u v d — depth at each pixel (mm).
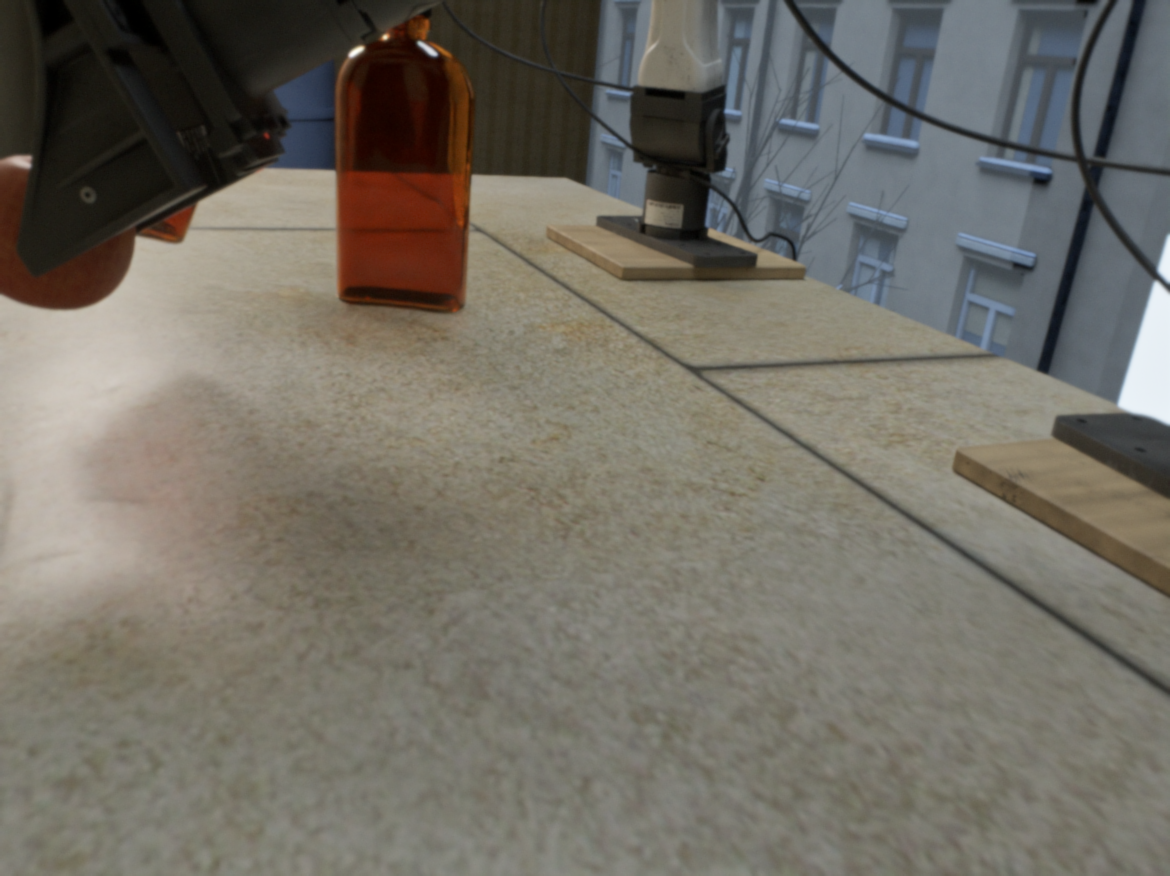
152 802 240
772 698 303
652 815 252
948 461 506
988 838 253
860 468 487
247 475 419
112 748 256
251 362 557
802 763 276
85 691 277
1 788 239
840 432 533
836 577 379
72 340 567
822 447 509
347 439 465
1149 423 521
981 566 398
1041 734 297
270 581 341
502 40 3544
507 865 232
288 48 354
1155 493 454
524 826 244
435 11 3416
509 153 3715
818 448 507
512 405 528
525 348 628
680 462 474
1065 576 396
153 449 435
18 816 231
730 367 628
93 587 327
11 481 394
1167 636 358
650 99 859
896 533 421
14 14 2303
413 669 301
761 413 551
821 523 424
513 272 833
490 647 316
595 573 367
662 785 263
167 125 340
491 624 328
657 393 568
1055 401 622
